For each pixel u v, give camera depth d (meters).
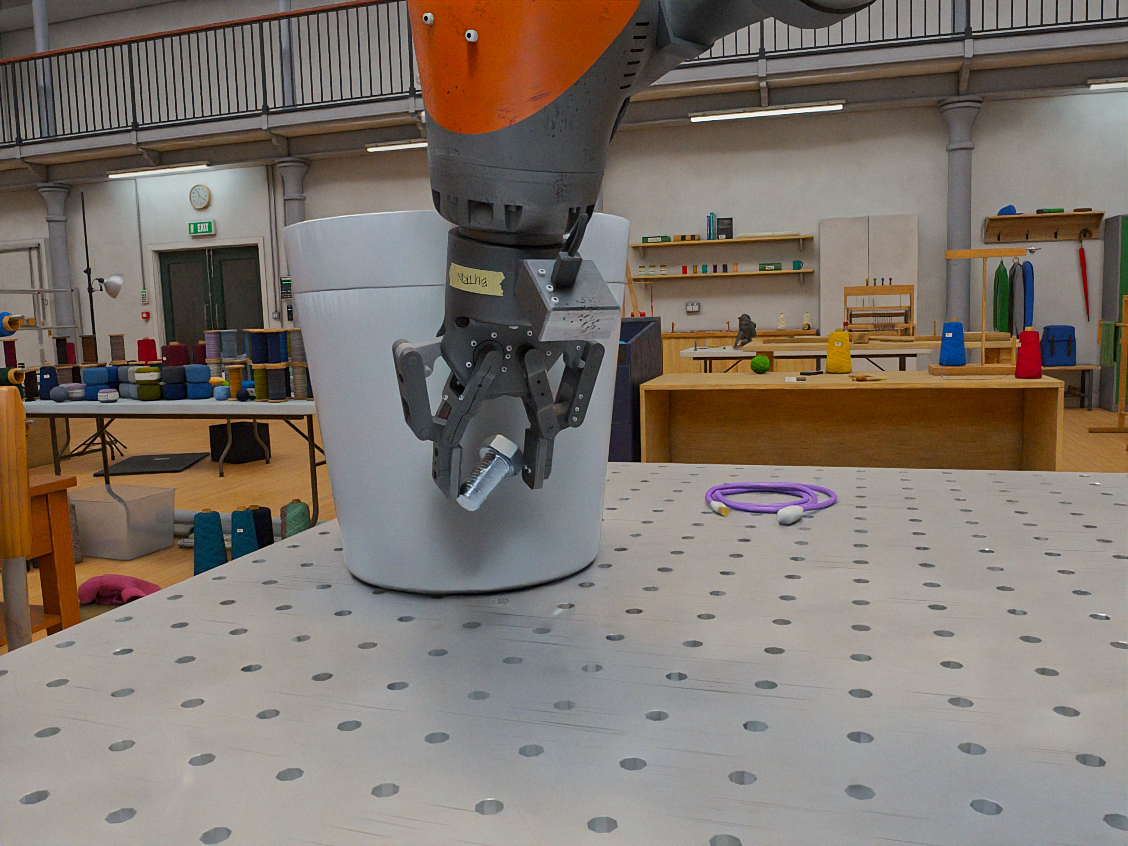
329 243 0.621
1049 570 0.674
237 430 6.780
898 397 3.493
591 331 0.469
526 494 0.653
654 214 9.537
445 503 0.642
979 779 0.383
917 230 8.403
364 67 13.284
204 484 5.980
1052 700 0.455
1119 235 7.923
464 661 0.537
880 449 3.537
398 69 13.135
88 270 7.371
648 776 0.397
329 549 0.810
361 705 0.480
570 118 0.468
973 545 0.751
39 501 1.820
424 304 0.608
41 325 11.173
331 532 0.875
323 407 0.680
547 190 0.483
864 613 0.596
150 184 11.297
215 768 0.415
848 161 8.919
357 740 0.440
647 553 0.763
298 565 0.760
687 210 9.434
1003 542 0.756
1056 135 8.359
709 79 8.496
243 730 0.454
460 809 0.375
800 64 8.255
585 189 0.499
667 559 0.743
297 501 3.911
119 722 0.466
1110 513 0.842
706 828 0.355
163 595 0.686
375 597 0.666
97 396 4.052
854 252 8.589
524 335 0.555
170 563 4.017
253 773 0.409
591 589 0.669
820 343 4.783
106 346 11.812
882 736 0.425
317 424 9.222
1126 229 7.901
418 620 0.613
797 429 3.619
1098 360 8.500
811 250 9.129
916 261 8.440
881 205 8.884
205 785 0.399
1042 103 8.358
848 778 0.388
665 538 0.811
